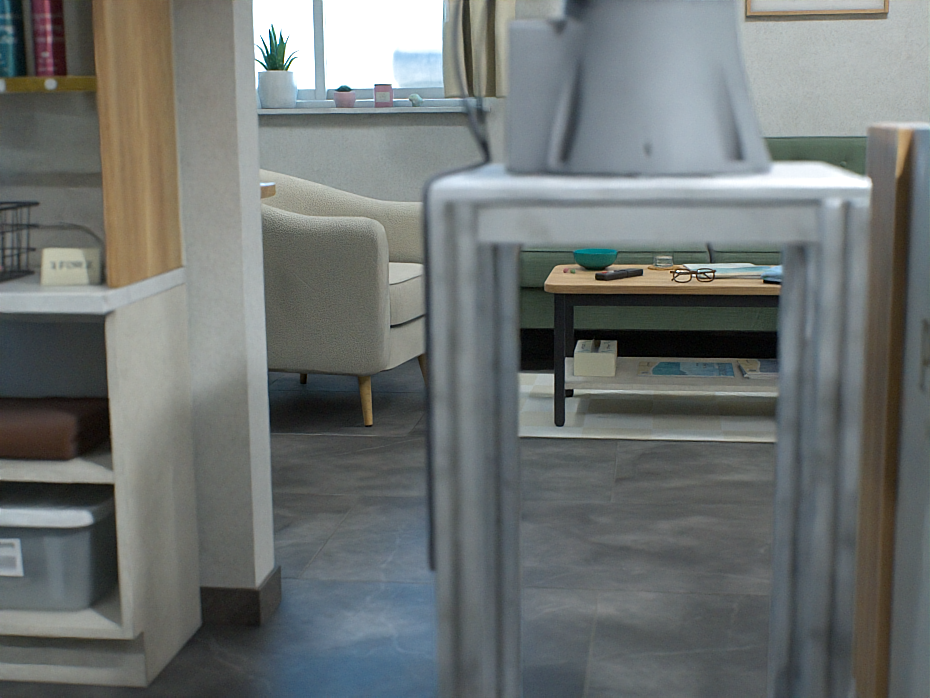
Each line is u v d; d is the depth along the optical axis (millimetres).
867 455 1893
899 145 1686
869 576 1874
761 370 4031
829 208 1177
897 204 1698
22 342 2455
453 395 1259
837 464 1221
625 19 1277
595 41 1293
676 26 1272
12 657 2275
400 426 4052
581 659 2342
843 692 1249
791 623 1601
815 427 1212
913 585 1638
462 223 1223
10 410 2288
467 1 5374
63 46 2261
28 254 2290
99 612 2259
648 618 2524
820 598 1237
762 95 5367
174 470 2362
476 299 1243
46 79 2094
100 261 2174
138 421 2196
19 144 2390
